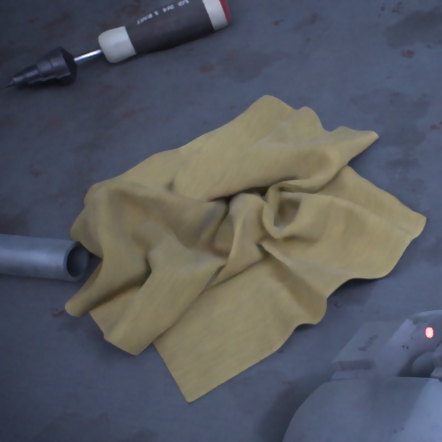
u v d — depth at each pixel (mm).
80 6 828
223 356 503
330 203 538
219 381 492
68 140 686
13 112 729
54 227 618
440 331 439
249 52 716
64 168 662
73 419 499
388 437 334
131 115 691
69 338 542
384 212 550
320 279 506
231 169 566
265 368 493
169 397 494
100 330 541
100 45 727
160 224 566
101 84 730
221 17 732
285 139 597
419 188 564
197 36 742
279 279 533
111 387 509
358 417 351
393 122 615
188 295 520
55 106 722
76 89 733
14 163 680
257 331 511
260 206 549
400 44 677
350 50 686
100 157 662
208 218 569
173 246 538
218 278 530
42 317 560
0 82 765
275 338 503
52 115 714
